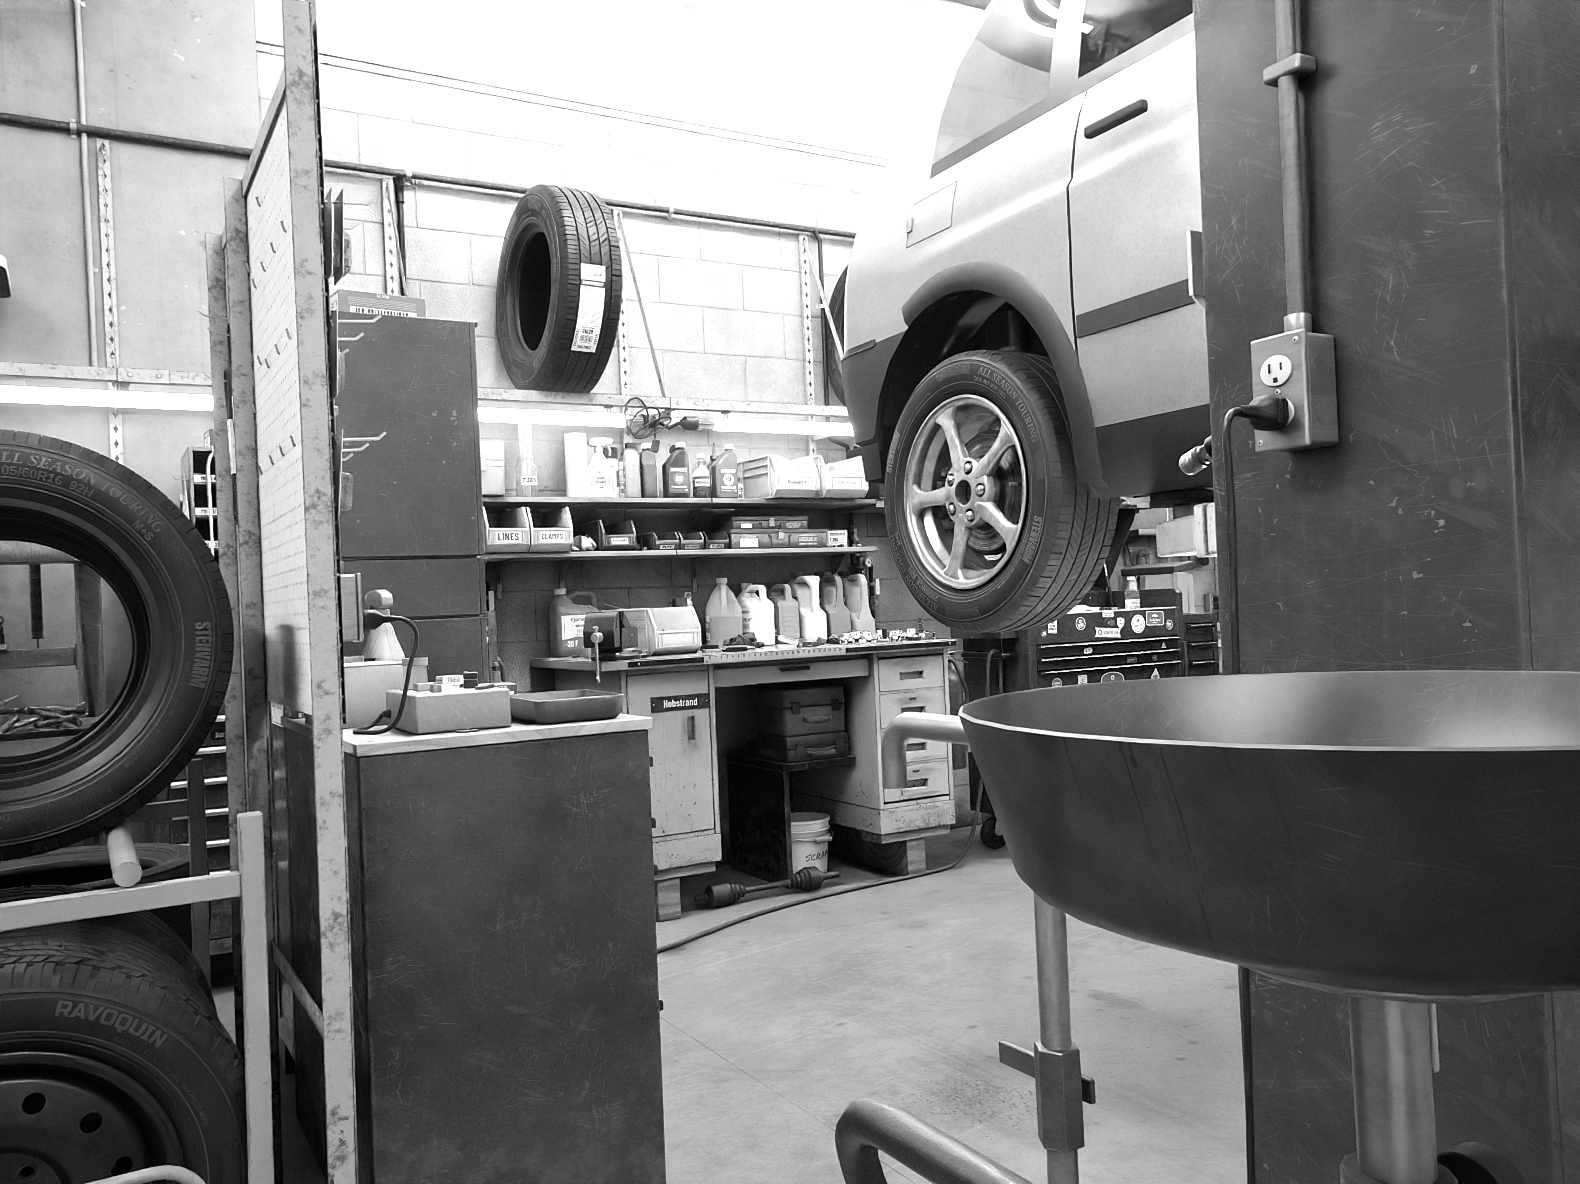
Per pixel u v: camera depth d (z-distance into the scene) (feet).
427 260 15.724
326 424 5.799
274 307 7.213
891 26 19.472
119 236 13.973
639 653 15.220
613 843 6.541
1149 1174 7.762
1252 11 3.951
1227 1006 10.789
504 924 6.237
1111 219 7.682
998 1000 11.185
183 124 14.337
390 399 8.568
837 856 17.814
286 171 6.661
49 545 7.313
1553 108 3.425
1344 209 3.689
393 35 15.610
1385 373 3.590
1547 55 3.417
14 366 12.185
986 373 8.814
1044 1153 8.105
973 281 8.853
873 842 16.982
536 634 16.282
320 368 5.794
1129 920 1.843
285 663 7.314
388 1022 5.943
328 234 6.013
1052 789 1.895
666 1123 8.826
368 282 15.353
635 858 6.600
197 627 6.431
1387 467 3.593
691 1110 9.034
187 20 14.398
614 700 6.655
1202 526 7.048
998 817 2.196
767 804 16.337
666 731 14.553
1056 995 2.887
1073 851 1.903
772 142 18.321
